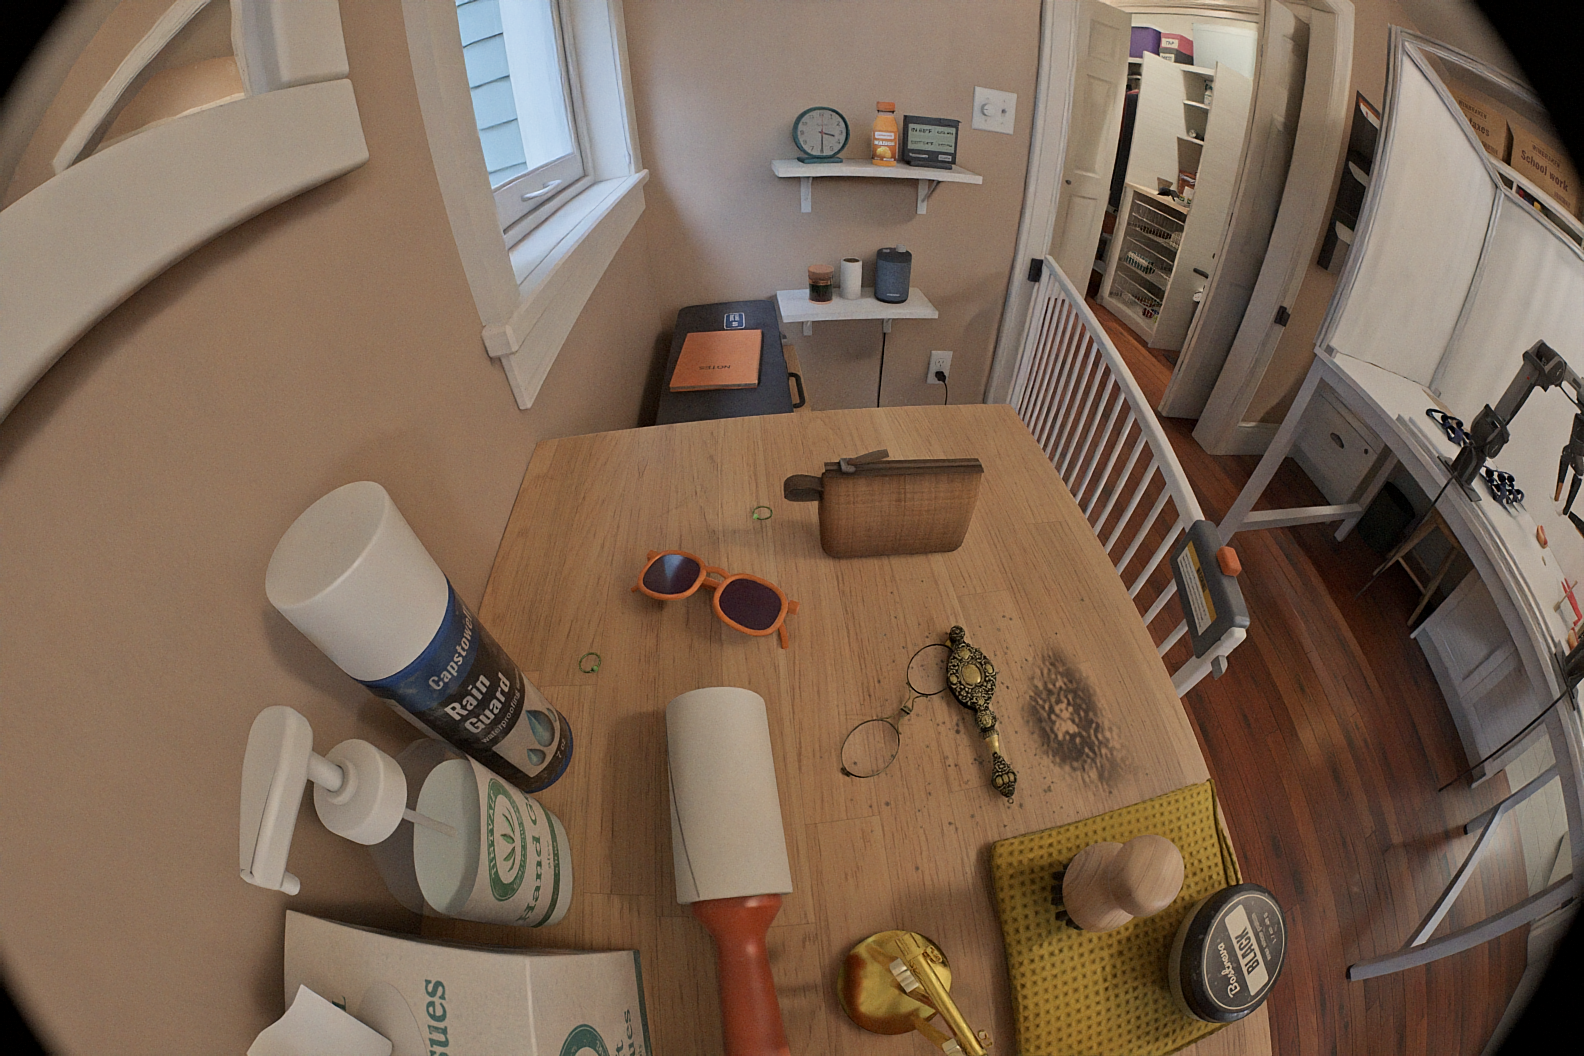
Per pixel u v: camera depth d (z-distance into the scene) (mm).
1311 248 981
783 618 318
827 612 336
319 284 176
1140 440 646
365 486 150
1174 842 200
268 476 156
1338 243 894
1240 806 851
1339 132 601
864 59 809
